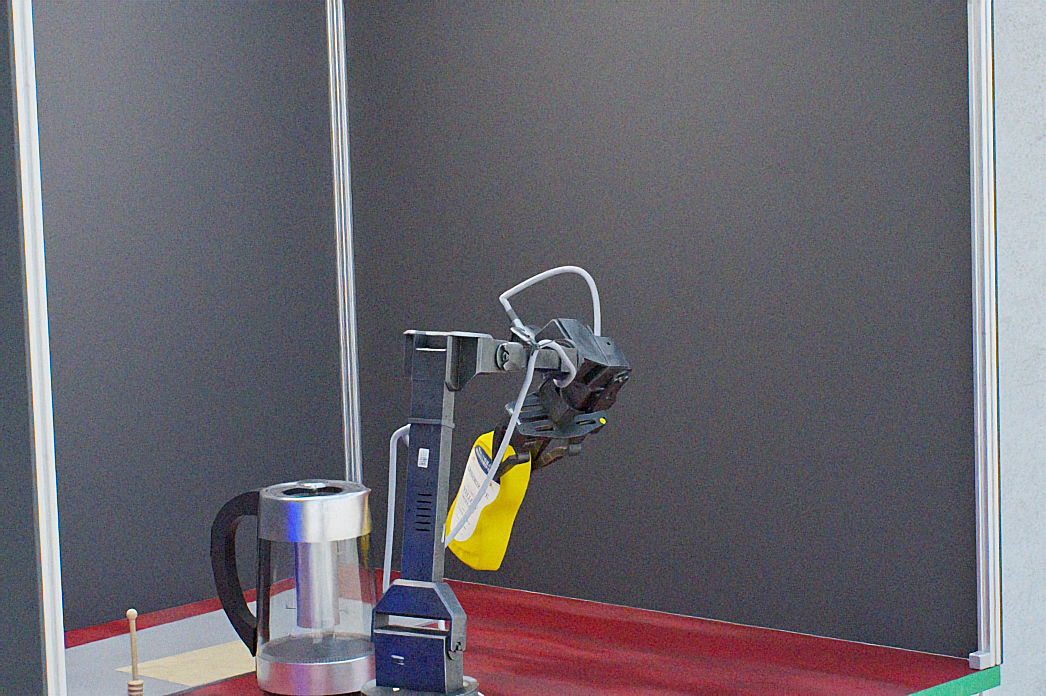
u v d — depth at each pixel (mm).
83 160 4085
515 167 4199
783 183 3892
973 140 3667
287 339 4371
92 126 4093
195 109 4222
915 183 3755
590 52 4085
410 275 4358
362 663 3640
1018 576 6017
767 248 3920
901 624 3842
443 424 3243
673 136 4005
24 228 2631
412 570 3251
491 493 3685
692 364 4025
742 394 3974
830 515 3899
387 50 4340
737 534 4005
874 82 3780
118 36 4117
